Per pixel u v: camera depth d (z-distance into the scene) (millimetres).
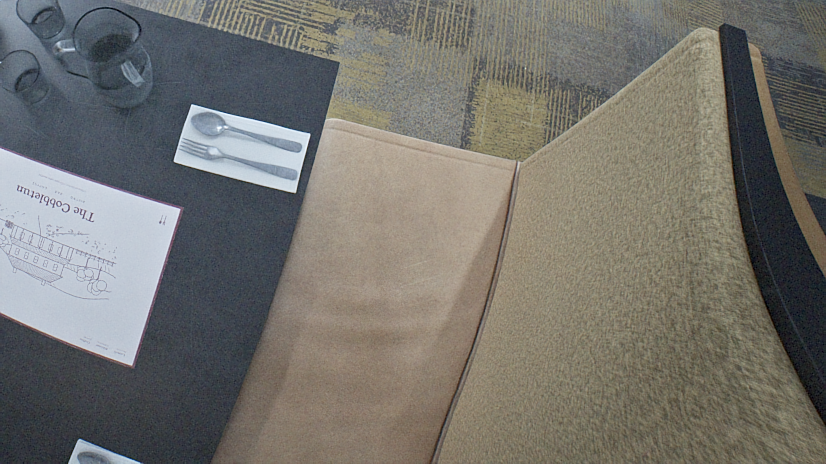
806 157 1548
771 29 1836
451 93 1761
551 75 1780
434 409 923
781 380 384
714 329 412
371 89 1774
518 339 799
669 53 653
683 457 411
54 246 856
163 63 1021
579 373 560
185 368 759
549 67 1795
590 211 757
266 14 1905
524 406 648
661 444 428
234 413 958
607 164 757
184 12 1910
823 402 377
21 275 826
